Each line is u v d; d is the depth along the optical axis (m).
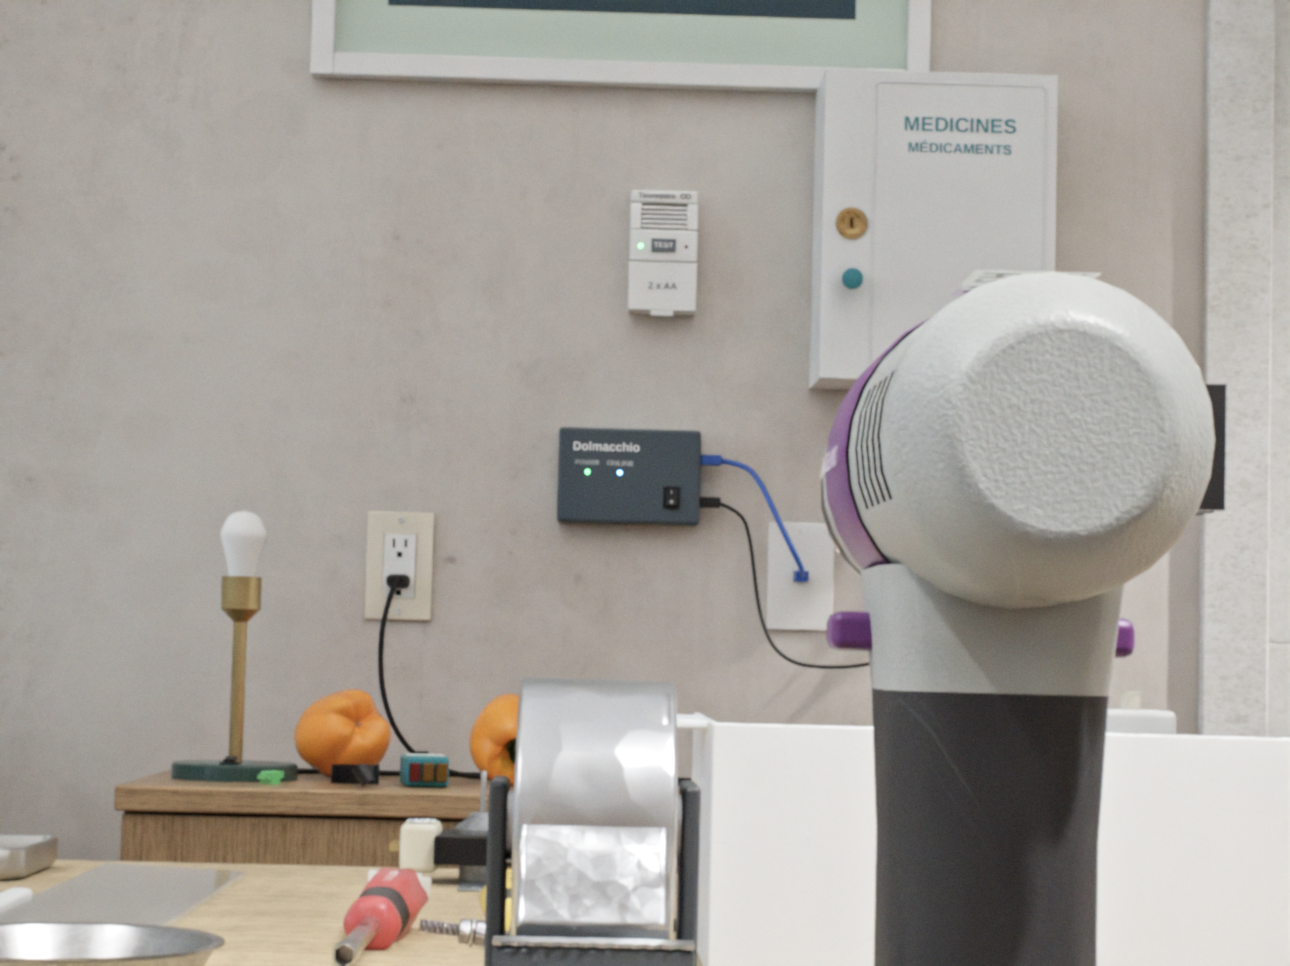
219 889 1.412
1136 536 0.388
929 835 0.430
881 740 0.448
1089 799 0.433
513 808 0.860
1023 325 0.387
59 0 2.774
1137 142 2.788
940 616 0.428
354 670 2.733
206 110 2.770
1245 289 2.762
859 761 1.078
